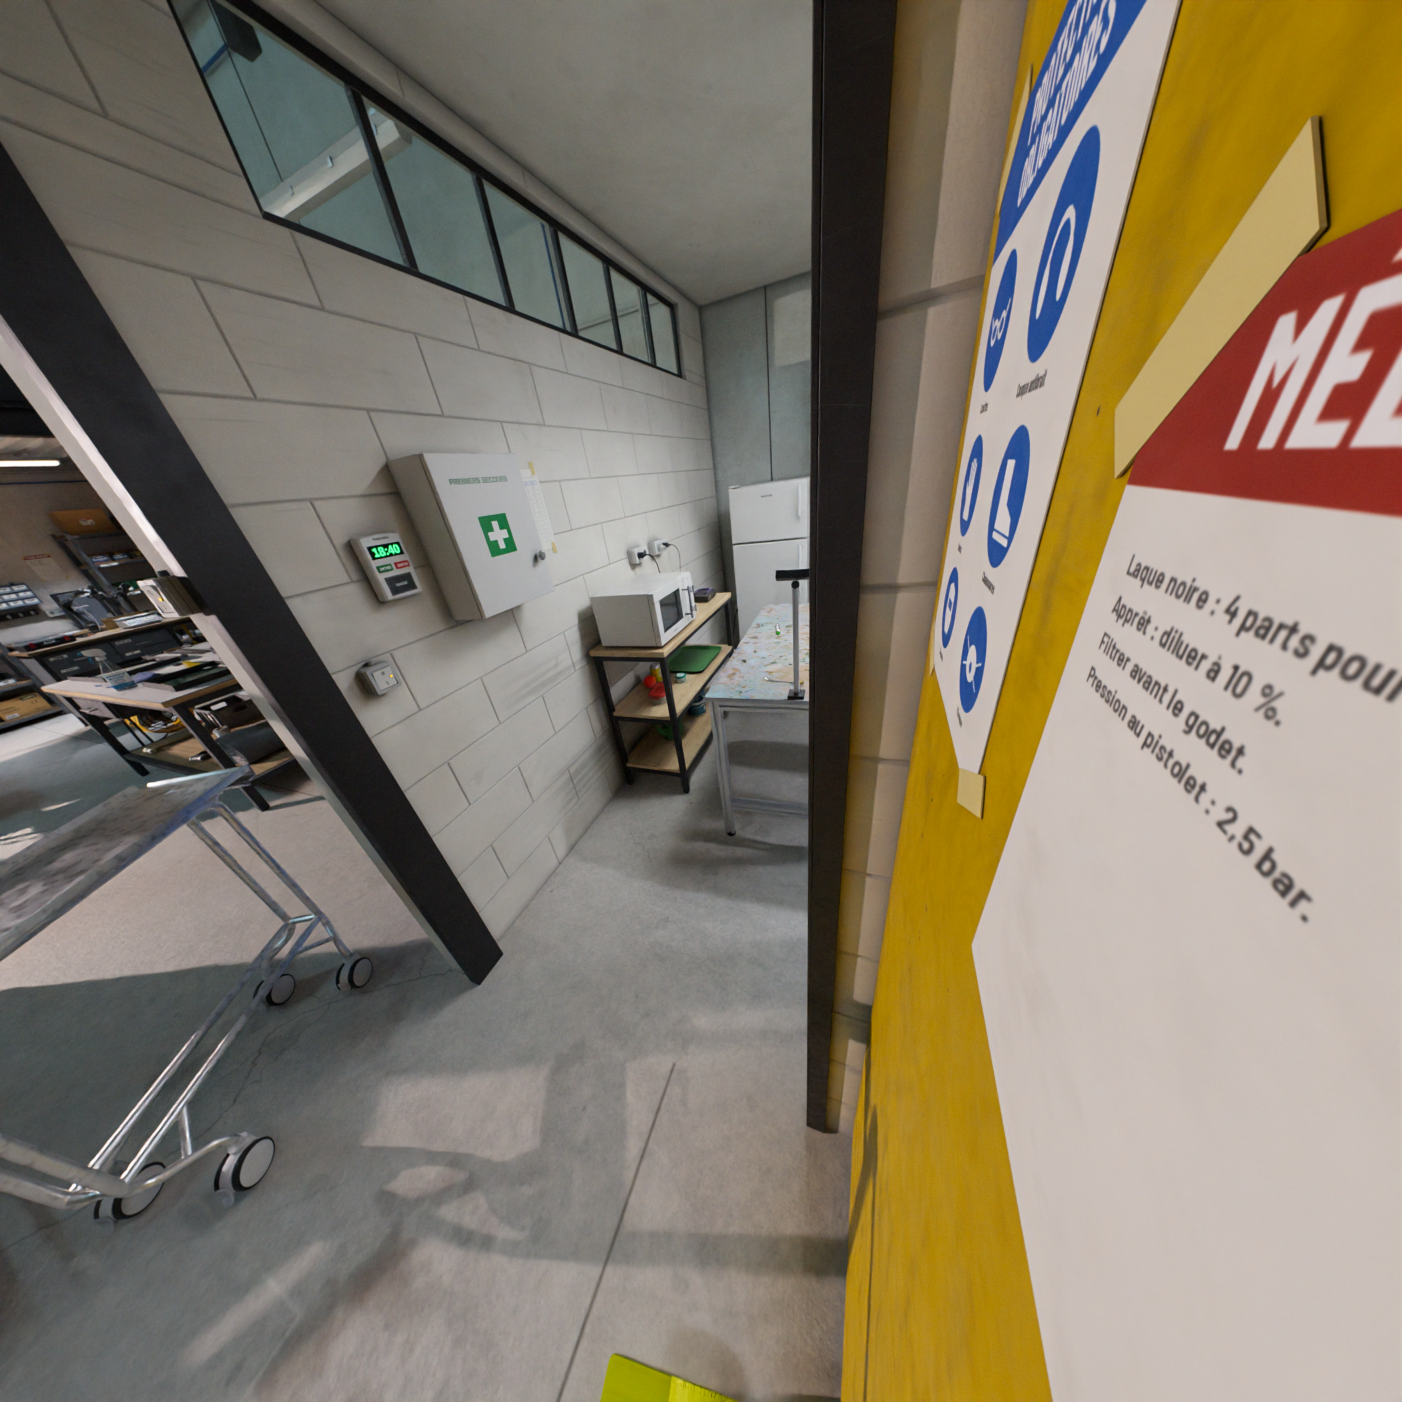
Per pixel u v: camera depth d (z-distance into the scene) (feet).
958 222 0.882
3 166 2.025
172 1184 3.819
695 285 8.627
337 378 3.461
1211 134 0.258
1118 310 0.350
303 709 3.267
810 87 4.520
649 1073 4.073
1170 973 0.234
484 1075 4.241
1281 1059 0.172
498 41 3.628
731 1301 2.883
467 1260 3.198
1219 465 0.228
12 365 2.276
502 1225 3.331
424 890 4.309
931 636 1.225
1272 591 0.192
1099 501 0.356
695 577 10.715
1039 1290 0.344
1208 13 0.270
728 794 6.188
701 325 9.879
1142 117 0.331
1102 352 0.371
